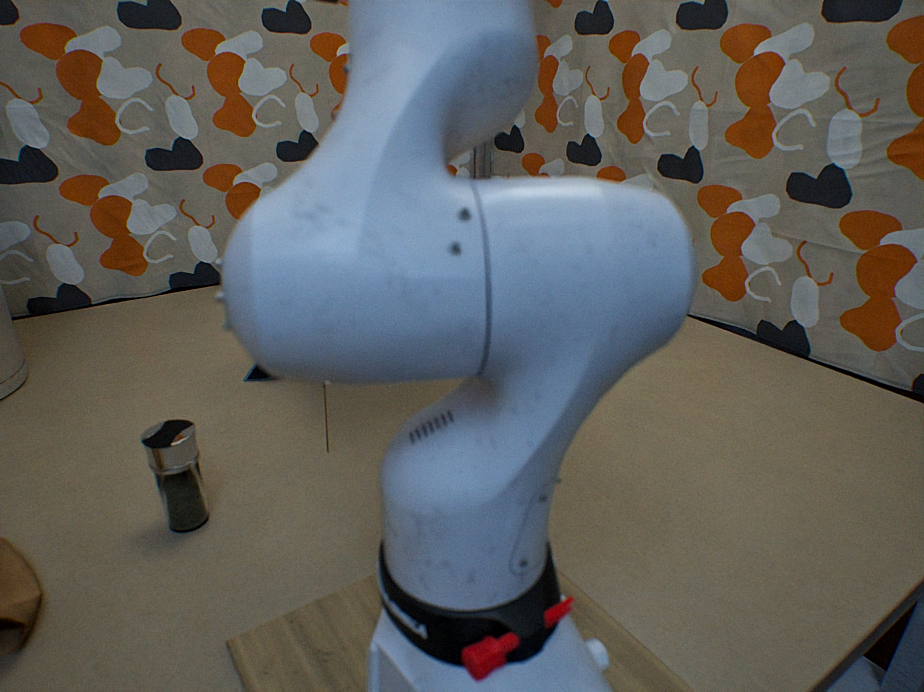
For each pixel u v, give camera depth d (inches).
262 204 11.65
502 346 11.96
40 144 44.39
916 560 24.21
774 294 43.03
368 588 22.30
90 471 29.26
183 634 20.82
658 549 24.80
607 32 49.53
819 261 39.78
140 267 50.93
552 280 11.56
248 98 51.56
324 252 10.96
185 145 49.95
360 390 37.01
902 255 35.85
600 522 26.30
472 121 13.53
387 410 34.87
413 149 11.70
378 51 12.47
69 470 29.31
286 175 55.29
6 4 40.73
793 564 24.02
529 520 14.15
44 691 18.79
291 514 26.62
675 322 12.78
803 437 32.50
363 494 27.94
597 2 49.55
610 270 11.74
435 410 15.36
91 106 45.52
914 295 35.75
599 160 53.42
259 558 24.17
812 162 38.64
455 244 11.16
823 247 39.36
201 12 47.68
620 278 11.82
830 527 26.00
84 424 33.15
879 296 37.37
